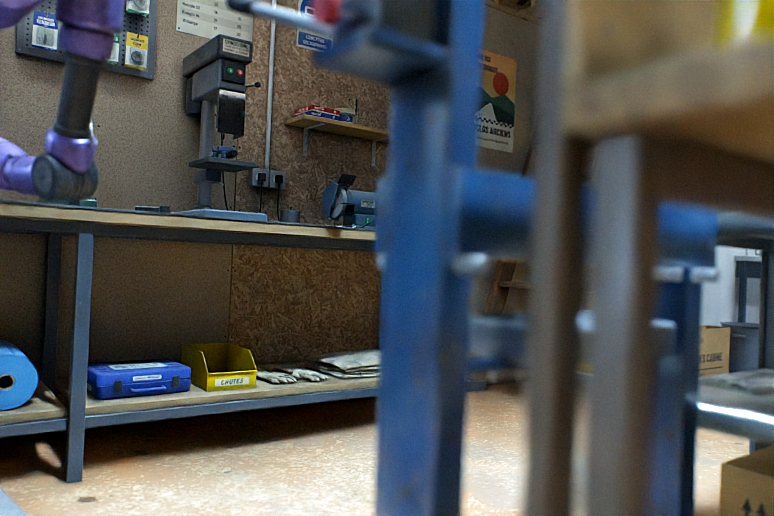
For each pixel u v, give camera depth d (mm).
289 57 3161
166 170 2814
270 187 3066
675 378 1133
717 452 2698
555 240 535
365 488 2094
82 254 2039
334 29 782
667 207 997
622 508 497
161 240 2762
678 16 605
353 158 3393
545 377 537
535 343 547
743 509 1414
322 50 764
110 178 2678
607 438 510
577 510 1981
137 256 2747
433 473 752
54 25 2479
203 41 2903
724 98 426
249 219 2342
